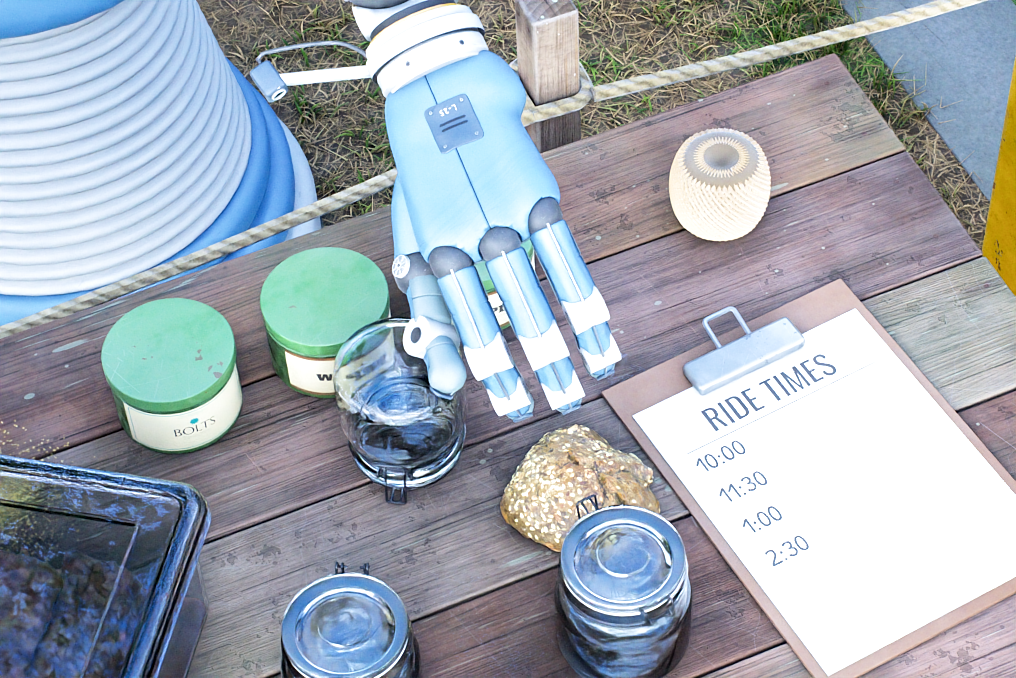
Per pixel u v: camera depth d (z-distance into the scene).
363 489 1.908
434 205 1.722
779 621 1.817
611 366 1.777
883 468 1.899
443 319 1.735
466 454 1.926
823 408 1.937
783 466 1.903
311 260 1.964
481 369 1.714
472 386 1.969
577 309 1.713
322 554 1.871
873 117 2.140
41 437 1.949
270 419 1.954
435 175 1.734
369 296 1.939
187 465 1.928
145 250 2.853
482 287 1.723
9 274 2.833
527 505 1.856
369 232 2.074
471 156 1.733
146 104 2.760
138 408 1.894
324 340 1.912
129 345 1.914
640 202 2.086
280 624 1.833
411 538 1.878
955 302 2.007
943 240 2.049
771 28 3.411
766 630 1.817
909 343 1.982
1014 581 1.833
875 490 1.887
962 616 1.815
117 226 2.816
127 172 2.785
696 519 1.877
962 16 3.433
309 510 1.897
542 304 1.715
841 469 1.900
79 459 1.935
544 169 1.727
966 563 1.842
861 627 1.810
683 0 3.464
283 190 3.023
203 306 1.936
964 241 2.048
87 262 2.835
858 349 1.973
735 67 2.239
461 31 1.774
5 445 1.946
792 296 2.017
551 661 1.806
